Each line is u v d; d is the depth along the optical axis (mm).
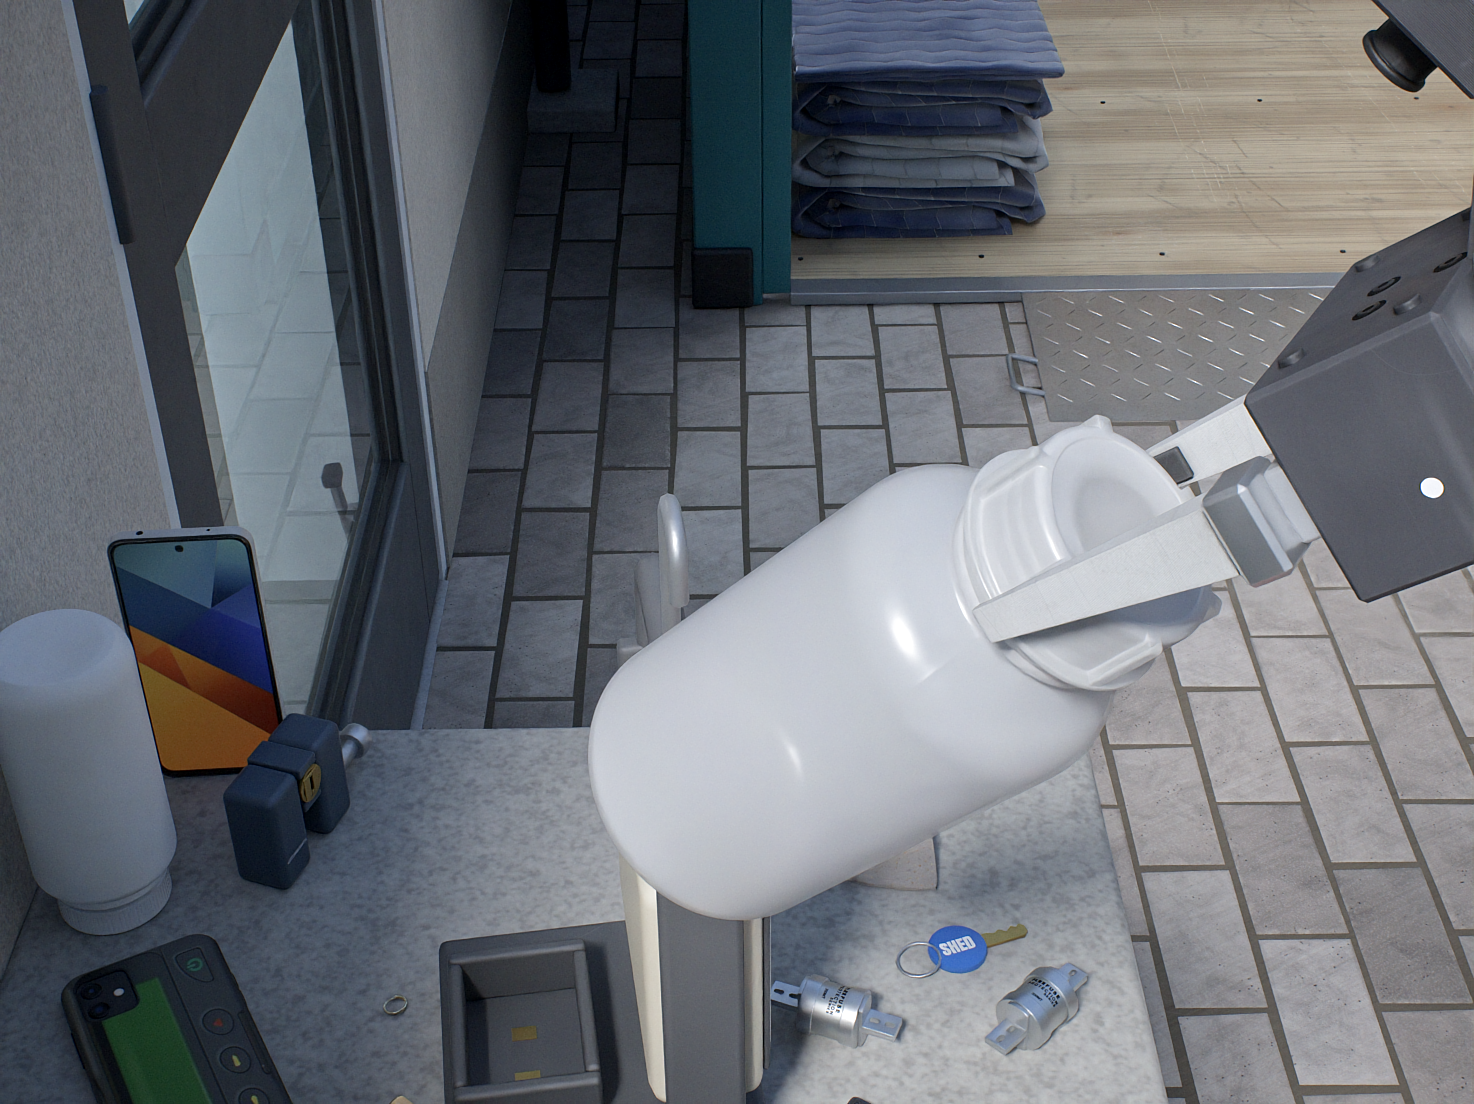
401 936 1063
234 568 1083
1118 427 2972
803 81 3252
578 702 2472
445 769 1170
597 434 2972
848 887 1089
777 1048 999
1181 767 2363
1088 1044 999
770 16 3001
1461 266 435
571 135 3841
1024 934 1055
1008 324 3228
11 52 1080
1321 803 2311
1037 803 1141
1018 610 500
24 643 995
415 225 2458
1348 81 3954
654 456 2917
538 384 3091
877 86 3272
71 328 1172
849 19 3419
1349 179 3595
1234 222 3461
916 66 3247
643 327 3232
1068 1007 993
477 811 1141
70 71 1177
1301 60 4043
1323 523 444
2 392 1060
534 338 3206
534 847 1117
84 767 991
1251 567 447
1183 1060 2010
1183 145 3719
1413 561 437
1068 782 1155
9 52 1077
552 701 2474
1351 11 4258
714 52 3032
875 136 3337
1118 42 4131
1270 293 3255
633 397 3052
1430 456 425
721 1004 851
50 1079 988
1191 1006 2066
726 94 3071
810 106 3319
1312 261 3342
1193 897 2192
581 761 1175
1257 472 447
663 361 3139
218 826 1133
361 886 1094
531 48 3919
